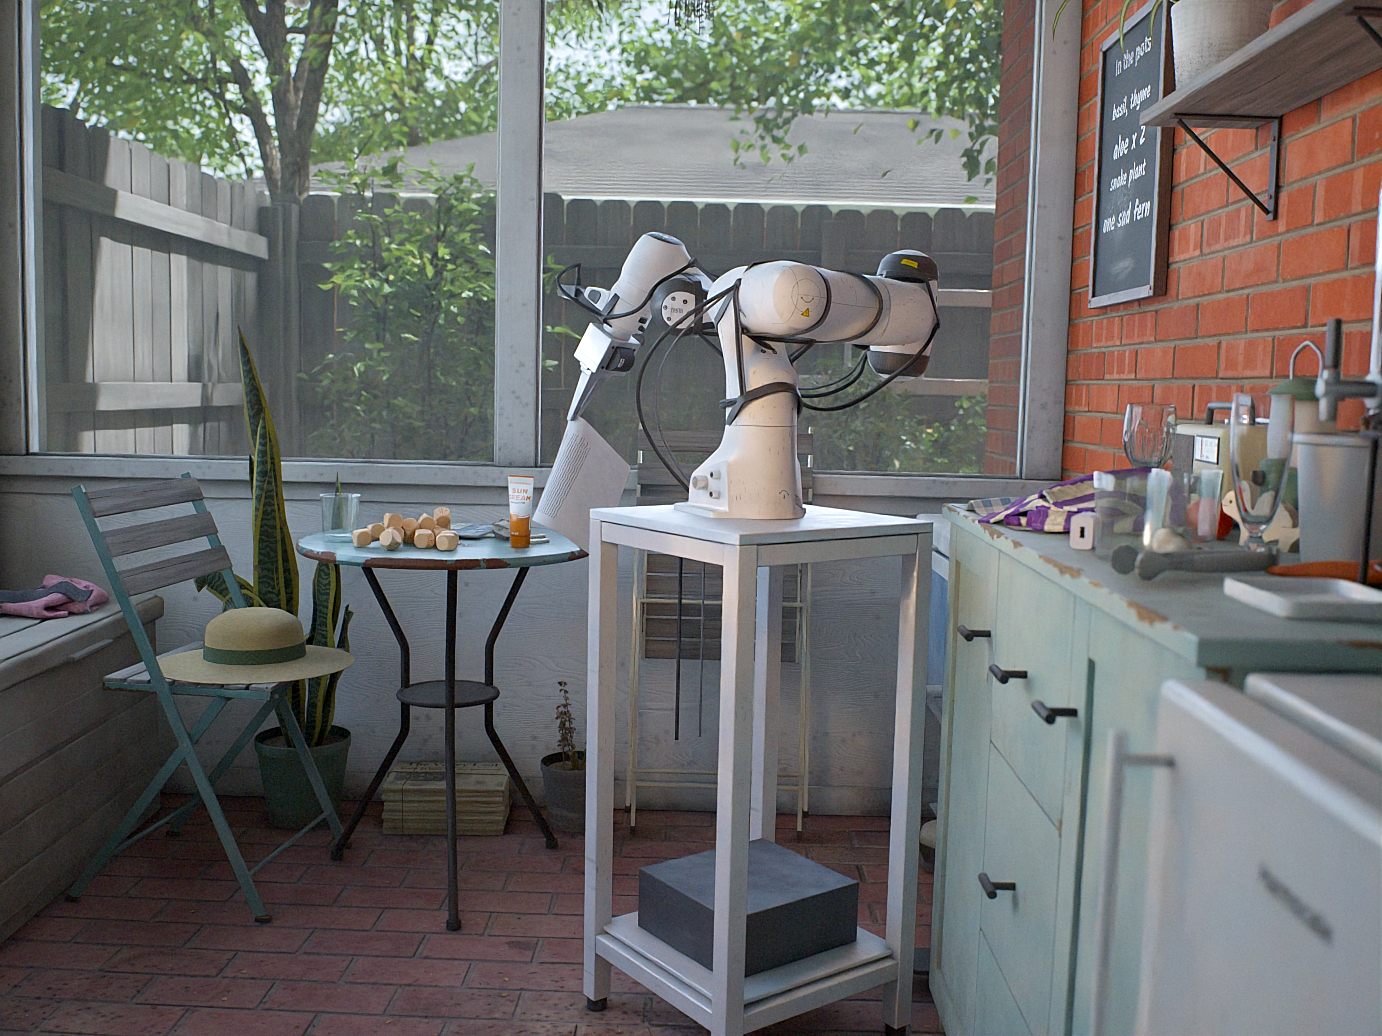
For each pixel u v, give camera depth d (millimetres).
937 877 2018
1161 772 890
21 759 2333
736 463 1941
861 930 2096
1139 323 2485
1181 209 2268
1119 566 1250
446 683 2522
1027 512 1686
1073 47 2928
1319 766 688
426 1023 2051
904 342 2064
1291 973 678
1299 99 1741
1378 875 592
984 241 5333
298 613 3100
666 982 1927
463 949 2326
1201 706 831
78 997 2094
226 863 2702
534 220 2993
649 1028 2056
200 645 2739
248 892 2412
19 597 2707
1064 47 2928
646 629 2980
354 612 3097
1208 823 801
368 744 3130
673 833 2966
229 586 2784
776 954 1948
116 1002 2087
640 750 3117
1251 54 1531
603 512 2008
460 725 3120
